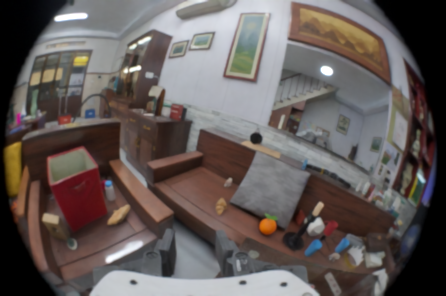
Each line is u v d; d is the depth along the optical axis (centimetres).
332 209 78.3
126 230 49.7
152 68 162.3
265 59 106.3
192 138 164.9
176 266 70.5
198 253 86.3
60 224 22.2
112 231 45.1
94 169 42.1
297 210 94.4
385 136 56.5
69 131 43.9
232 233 68.5
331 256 48.6
